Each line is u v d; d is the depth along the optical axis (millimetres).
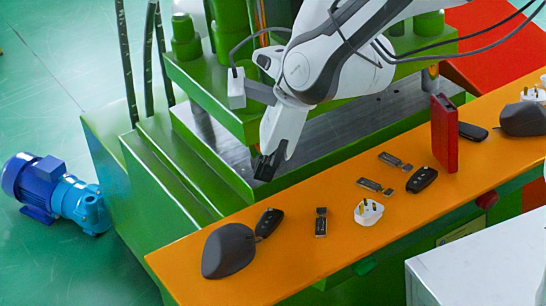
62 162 2967
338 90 1216
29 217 3091
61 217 3068
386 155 1777
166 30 4166
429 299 1494
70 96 3761
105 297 2707
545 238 1544
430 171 1705
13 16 4515
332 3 1178
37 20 4439
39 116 3655
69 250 2915
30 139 3515
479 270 1499
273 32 1897
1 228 3059
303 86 1204
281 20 1839
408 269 1537
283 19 1828
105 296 2711
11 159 3056
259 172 1472
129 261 2832
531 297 1434
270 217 1648
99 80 3845
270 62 1375
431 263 1528
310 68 1191
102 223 2935
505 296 1443
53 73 3951
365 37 1144
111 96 3718
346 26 1156
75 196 2929
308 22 1298
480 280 1480
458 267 1511
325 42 1179
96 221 2879
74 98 3742
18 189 3038
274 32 1892
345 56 1167
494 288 1461
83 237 2962
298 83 1207
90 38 4196
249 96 1384
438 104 1667
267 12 1883
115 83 3806
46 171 2933
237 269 1556
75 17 4412
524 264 1498
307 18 1298
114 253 2874
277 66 1361
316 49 1187
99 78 3860
